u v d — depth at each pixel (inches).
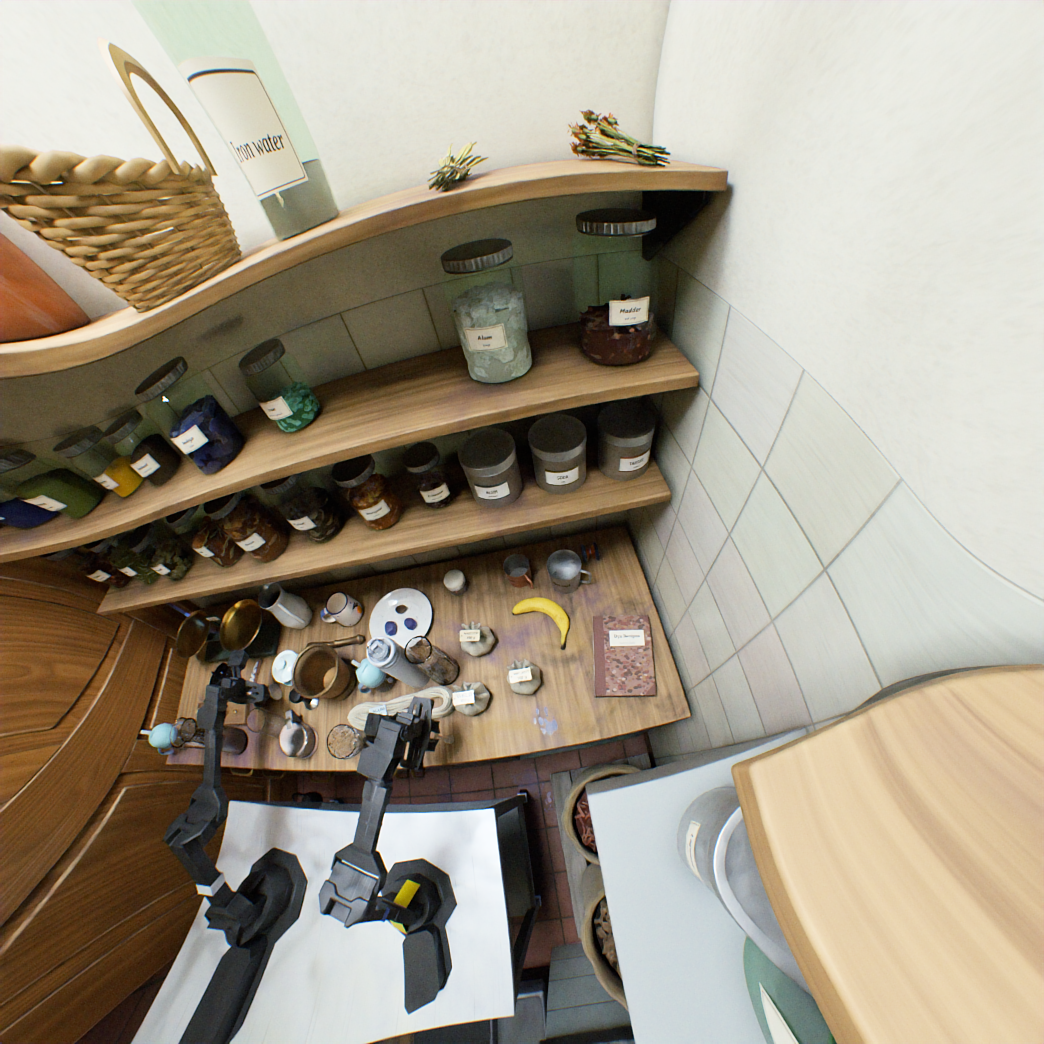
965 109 6.33
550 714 34.55
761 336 14.30
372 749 23.73
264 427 24.10
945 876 3.30
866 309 8.42
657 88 14.01
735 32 10.14
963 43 6.43
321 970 26.07
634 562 42.81
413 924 23.98
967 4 6.46
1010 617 6.67
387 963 25.74
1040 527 6.09
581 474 29.72
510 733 34.00
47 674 28.94
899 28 7.07
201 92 9.74
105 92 12.67
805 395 12.64
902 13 7.06
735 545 21.16
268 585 40.56
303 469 21.41
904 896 3.24
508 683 36.93
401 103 13.49
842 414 10.87
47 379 20.05
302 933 27.59
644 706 33.58
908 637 9.06
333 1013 24.75
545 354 23.33
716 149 11.89
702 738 31.14
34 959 28.19
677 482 28.33
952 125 6.42
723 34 10.52
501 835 46.83
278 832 33.44
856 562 11.46
